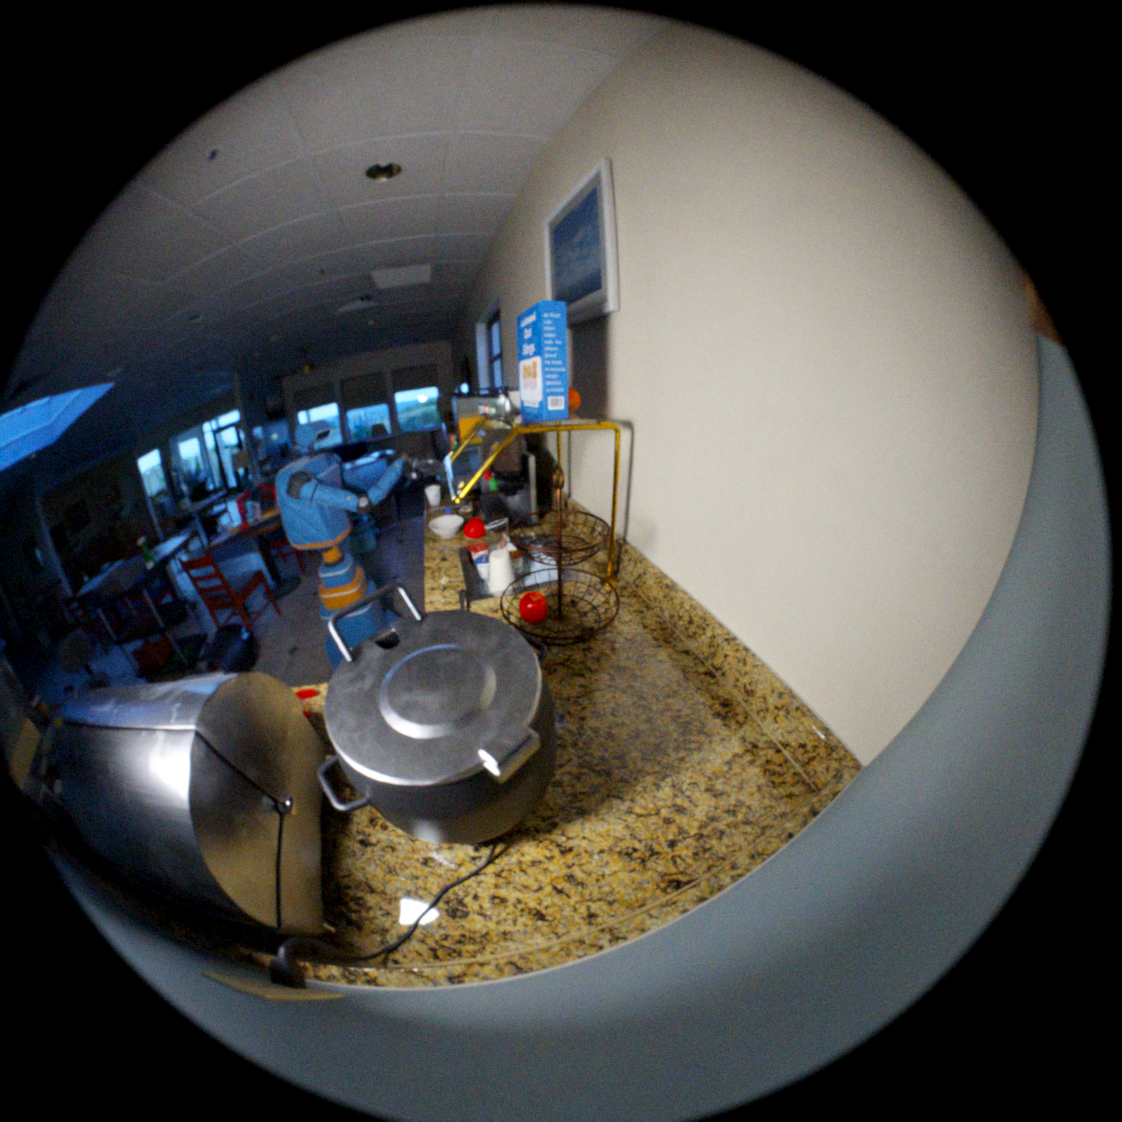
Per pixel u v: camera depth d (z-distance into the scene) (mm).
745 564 598
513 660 406
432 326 4547
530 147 670
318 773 312
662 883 336
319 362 5347
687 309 544
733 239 353
